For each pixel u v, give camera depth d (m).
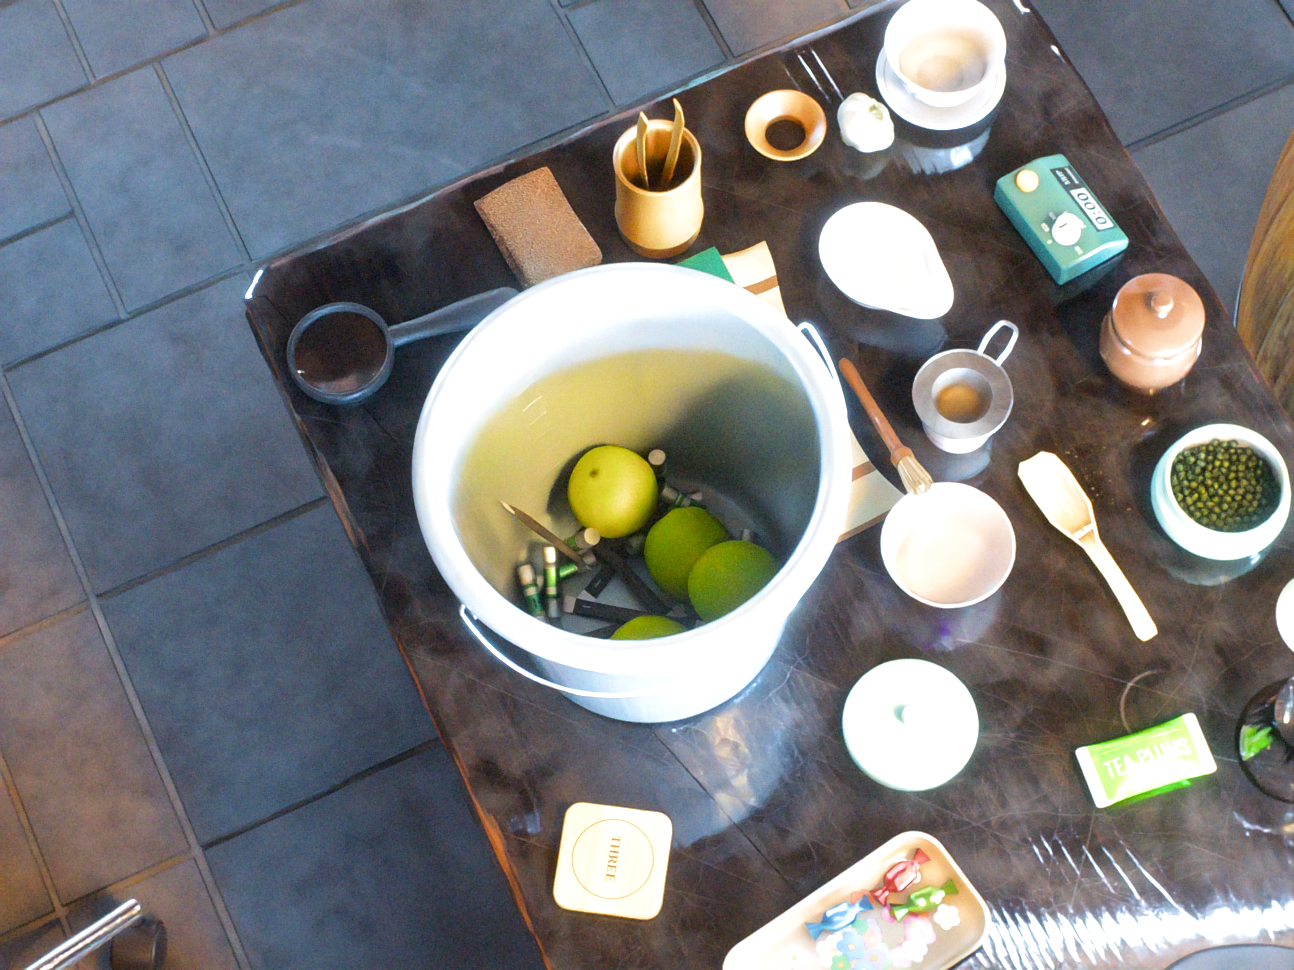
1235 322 2.493
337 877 2.642
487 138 2.967
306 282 2.070
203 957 2.614
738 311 1.745
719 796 1.899
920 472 1.923
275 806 2.673
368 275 2.071
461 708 1.931
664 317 1.790
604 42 3.012
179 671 2.732
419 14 3.033
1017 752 1.906
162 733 2.706
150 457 2.827
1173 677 1.924
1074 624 1.942
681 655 1.656
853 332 2.040
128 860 2.655
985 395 1.975
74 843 2.663
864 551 1.969
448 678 1.940
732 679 1.855
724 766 1.908
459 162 2.956
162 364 2.869
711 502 1.980
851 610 1.951
